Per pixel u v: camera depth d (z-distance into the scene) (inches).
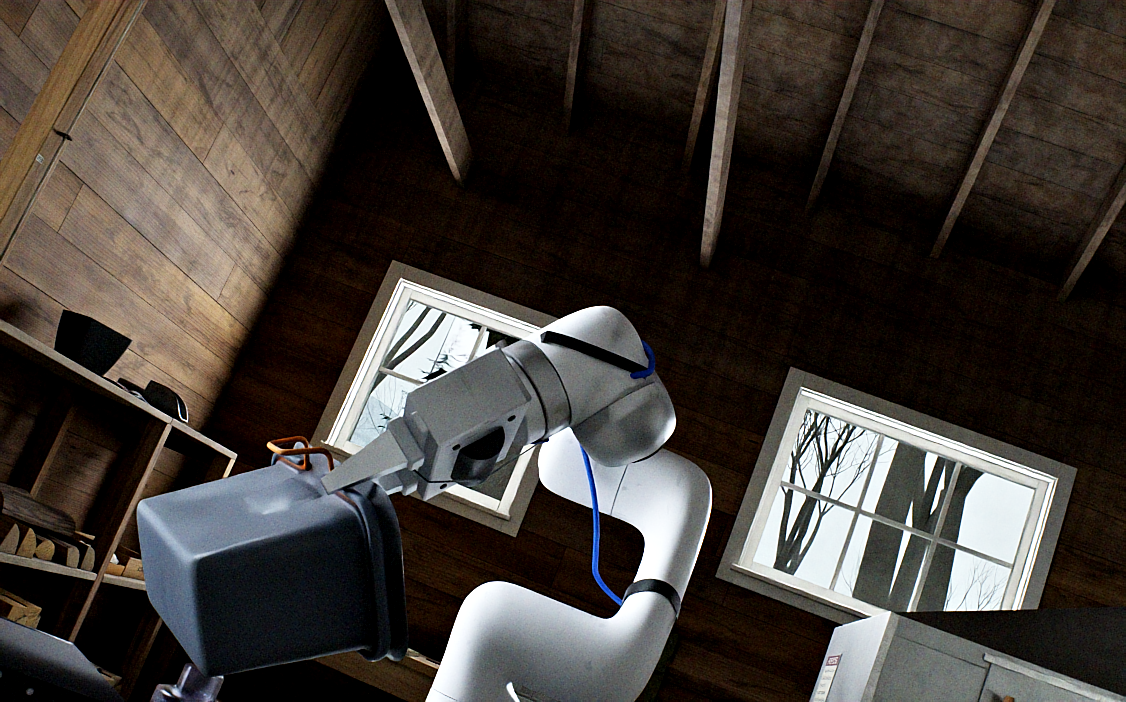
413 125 215.05
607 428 33.18
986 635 94.10
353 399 202.56
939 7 170.24
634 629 37.39
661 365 197.54
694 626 184.60
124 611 192.25
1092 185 181.65
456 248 207.15
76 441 160.52
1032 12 164.64
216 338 192.23
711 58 187.02
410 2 155.94
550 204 208.03
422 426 30.33
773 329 197.65
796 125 196.73
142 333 168.23
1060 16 163.29
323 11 187.41
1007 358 192.63
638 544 189.12
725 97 141.60
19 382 142.55
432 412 30.48
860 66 177.17
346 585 29.86
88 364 140.54
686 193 206.38
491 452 31.66
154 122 152.20
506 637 37.01
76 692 31.74
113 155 145.67
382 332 205.15
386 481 32.85
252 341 205.44
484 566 190.26
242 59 168.28
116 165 147.11
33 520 132.36
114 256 154.23
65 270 144.21
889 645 93.76
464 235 207.66
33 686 31.07
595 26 197.83
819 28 181.19
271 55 176.21
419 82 172.84
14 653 32.93
